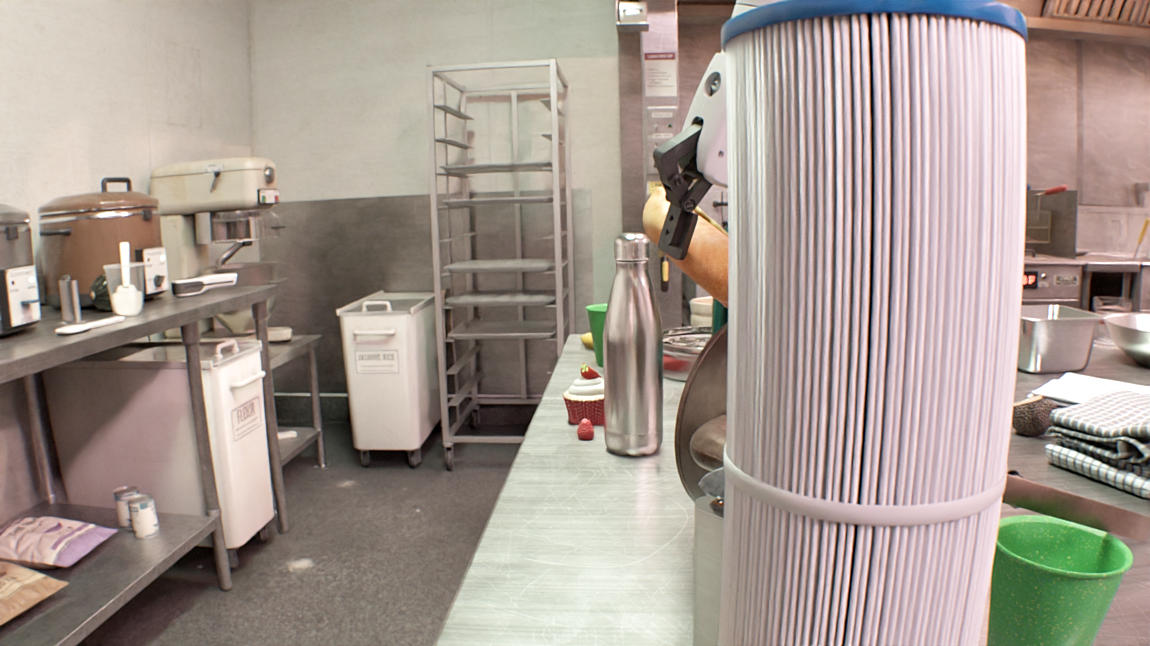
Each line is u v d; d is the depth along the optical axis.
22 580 1.551
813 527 0.273
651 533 0.673
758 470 0.291
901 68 0.236
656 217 0.647
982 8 0.229
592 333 1.341
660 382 0.875
